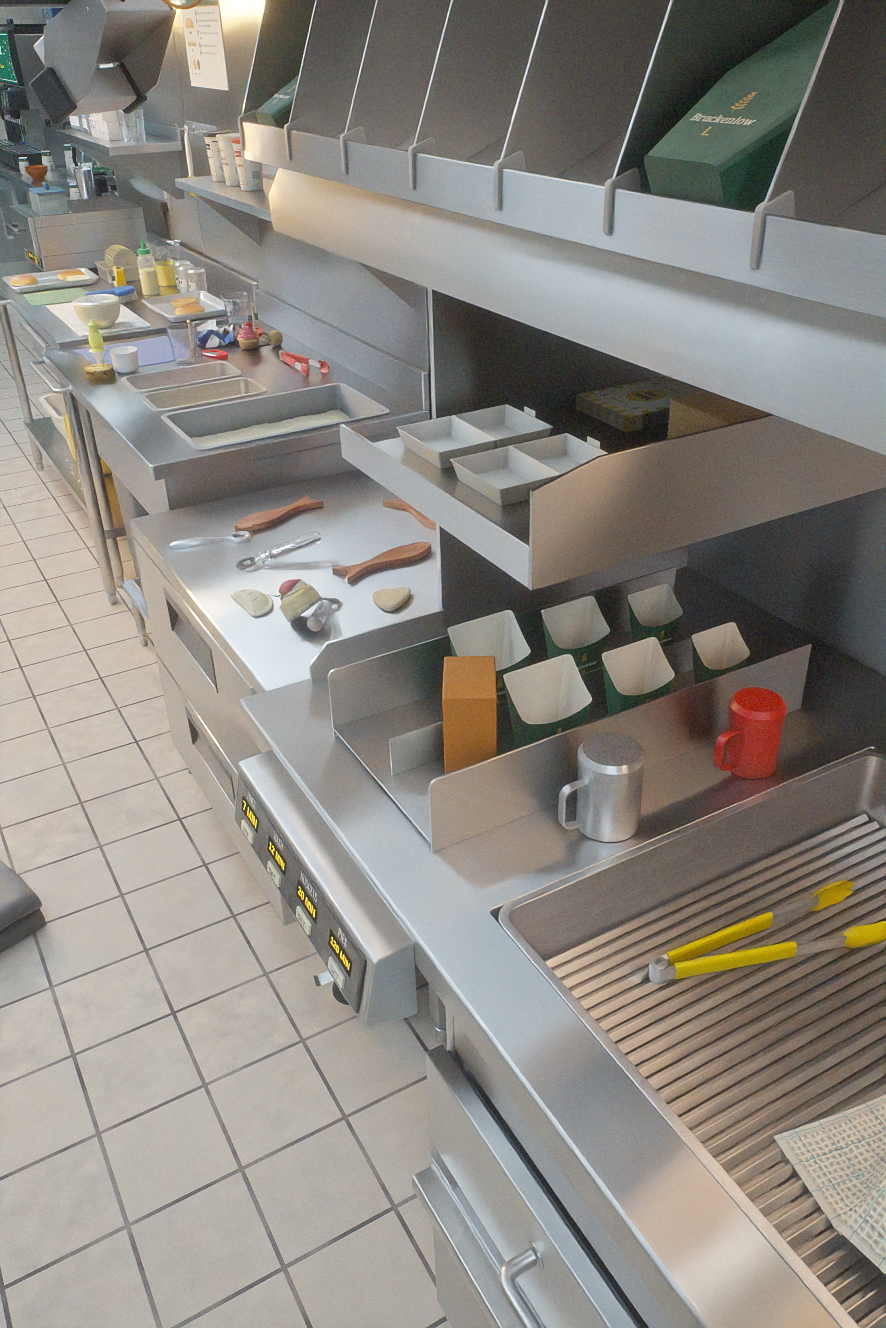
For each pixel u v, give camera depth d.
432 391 1.578
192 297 3.908
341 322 3.171
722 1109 1.131
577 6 0.808
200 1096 2.098
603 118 0.859
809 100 0.600
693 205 0.664
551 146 0.847
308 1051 2.182
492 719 1.306
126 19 1.973
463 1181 1.335
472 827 1.350
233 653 1.988
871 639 1.658
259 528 2.444
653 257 0.708
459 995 1.142
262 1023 2.245
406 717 1.565
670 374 0.779
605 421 1.605
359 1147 1.995
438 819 1.313
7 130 9.176
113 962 2.403
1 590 4.001
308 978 2.346
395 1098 2.082
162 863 2.679
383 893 1.277
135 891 2.596
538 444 1.470
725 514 1.270
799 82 0.649
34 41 7.348
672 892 1.396
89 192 6.065
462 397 1.599
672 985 1.269
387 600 2.103
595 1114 1.014
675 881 1.388
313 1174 1.951
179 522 2.489
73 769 3.027
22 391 4.860
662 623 1.712
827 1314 0.857
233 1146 2.004
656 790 1.430
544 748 1.351
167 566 2.293
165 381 3.208
